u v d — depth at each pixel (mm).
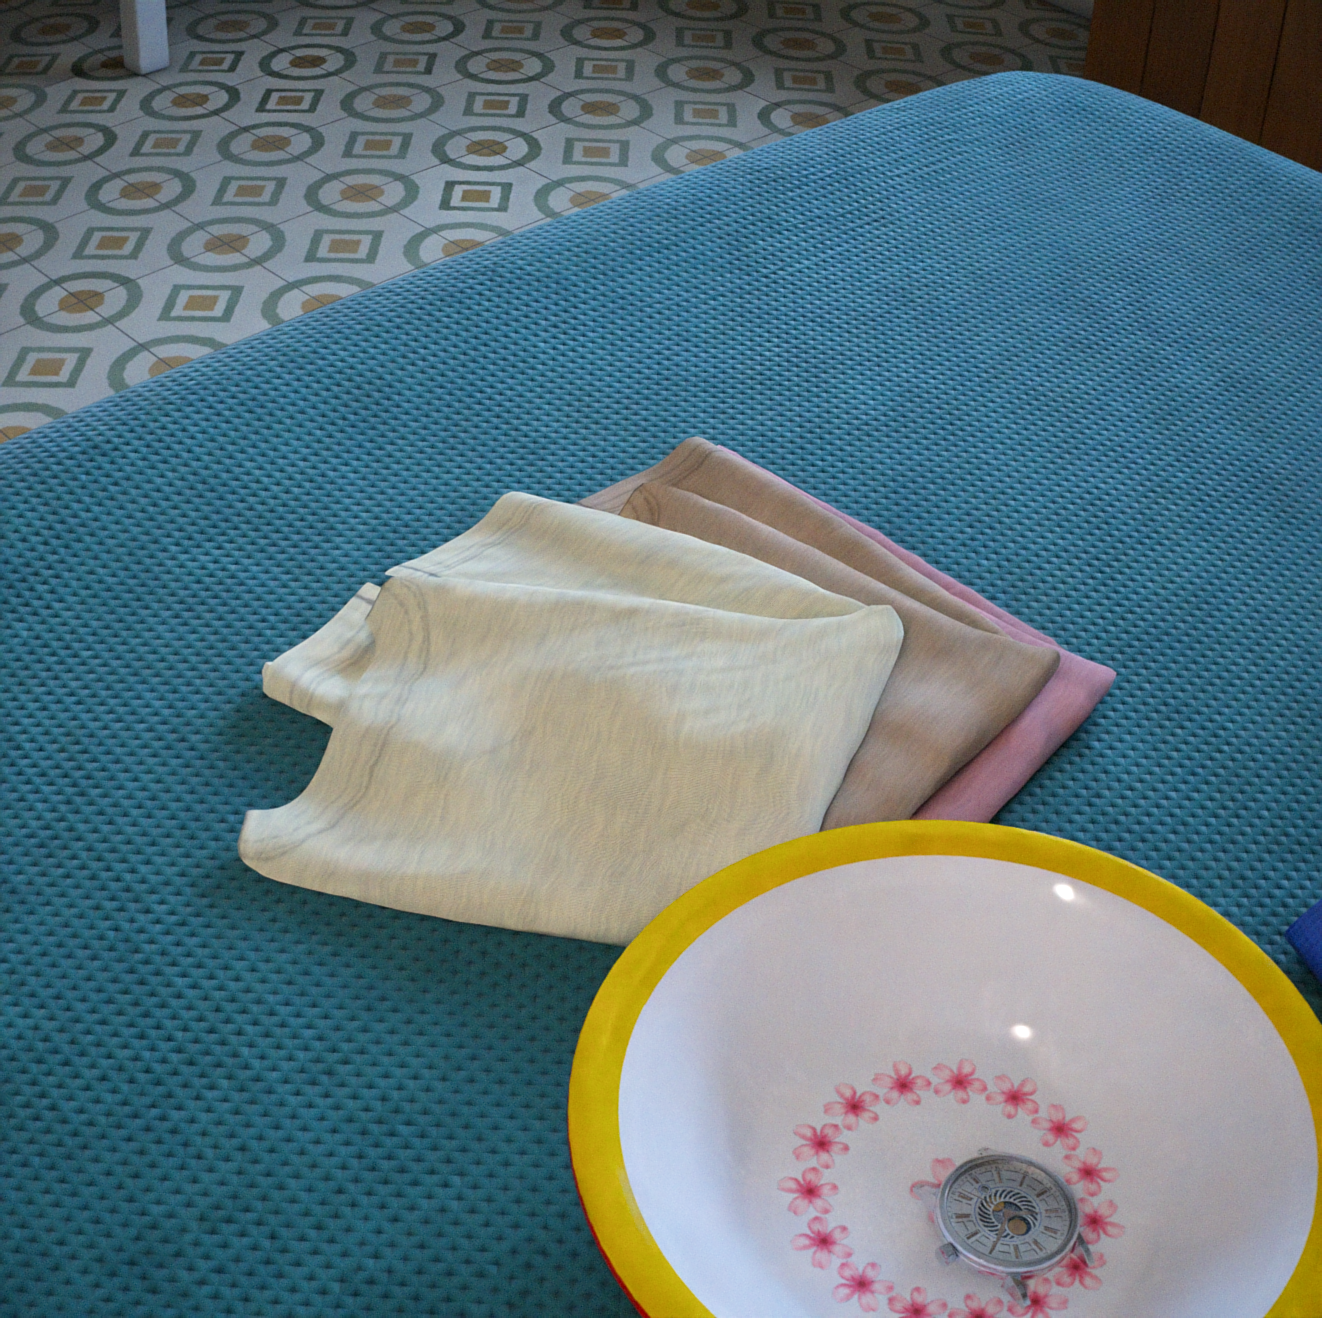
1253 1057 522
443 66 2609
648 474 781
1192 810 655
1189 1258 495
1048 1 2948
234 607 716
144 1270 496
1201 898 622
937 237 973
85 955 582
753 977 551
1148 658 718
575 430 817
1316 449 840
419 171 2342
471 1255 508
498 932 600
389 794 630
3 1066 546
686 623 659
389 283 903
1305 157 2329
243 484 772
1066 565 761
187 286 2102
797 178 1001
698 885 555
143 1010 567
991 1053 563
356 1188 523
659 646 652
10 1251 497
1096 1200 523
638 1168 484
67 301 2072
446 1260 506
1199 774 669
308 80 2561
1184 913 552
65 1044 554
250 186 2300
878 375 864
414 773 631
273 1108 542
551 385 842
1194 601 747
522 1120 544
